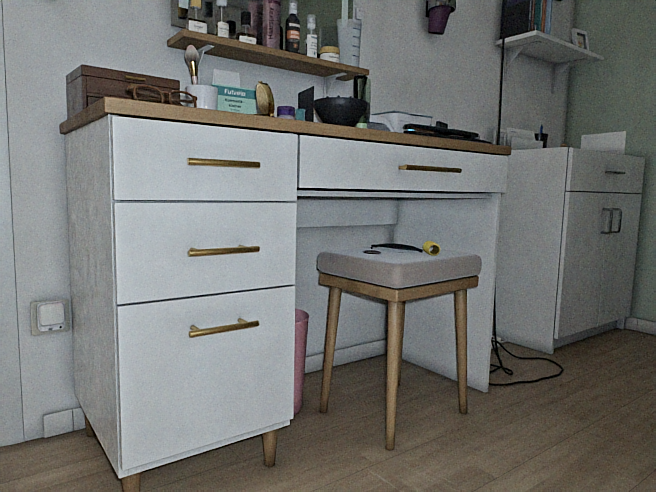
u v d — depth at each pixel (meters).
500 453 1.167
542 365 1.775
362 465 1.103
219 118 0.884
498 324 2.084
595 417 1.367
